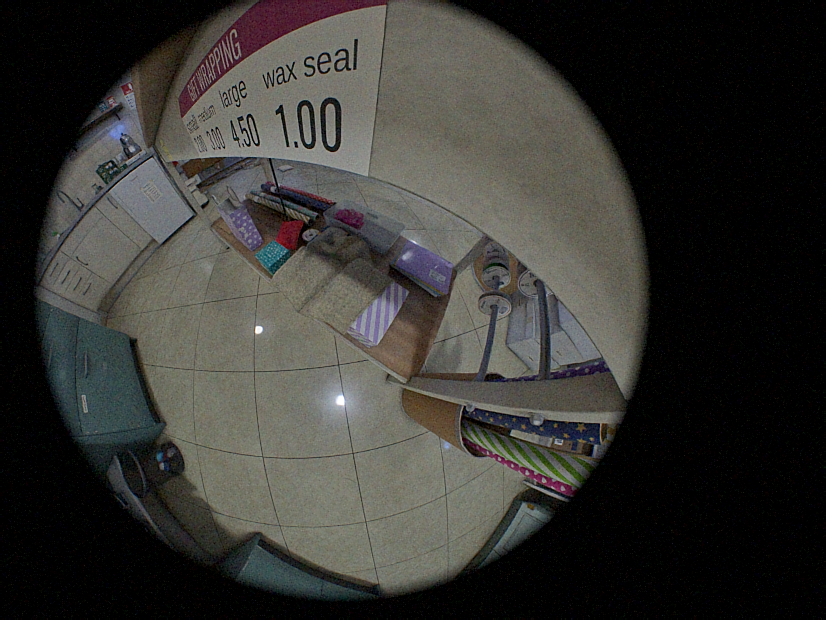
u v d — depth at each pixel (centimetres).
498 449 13.4
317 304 42.9
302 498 36.6
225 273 93.1
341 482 42.1
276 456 47.0
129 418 24.5
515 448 10.6
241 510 27.6
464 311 82.5
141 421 29.6
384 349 48.9
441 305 56.4
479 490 30.0
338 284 45.2
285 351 71.7
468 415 24.4
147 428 30.7
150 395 48.7
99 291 55.8
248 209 86.5
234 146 8.8
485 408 15.6
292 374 66.7
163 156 31.1
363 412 59.2
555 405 5.4
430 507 30.8
